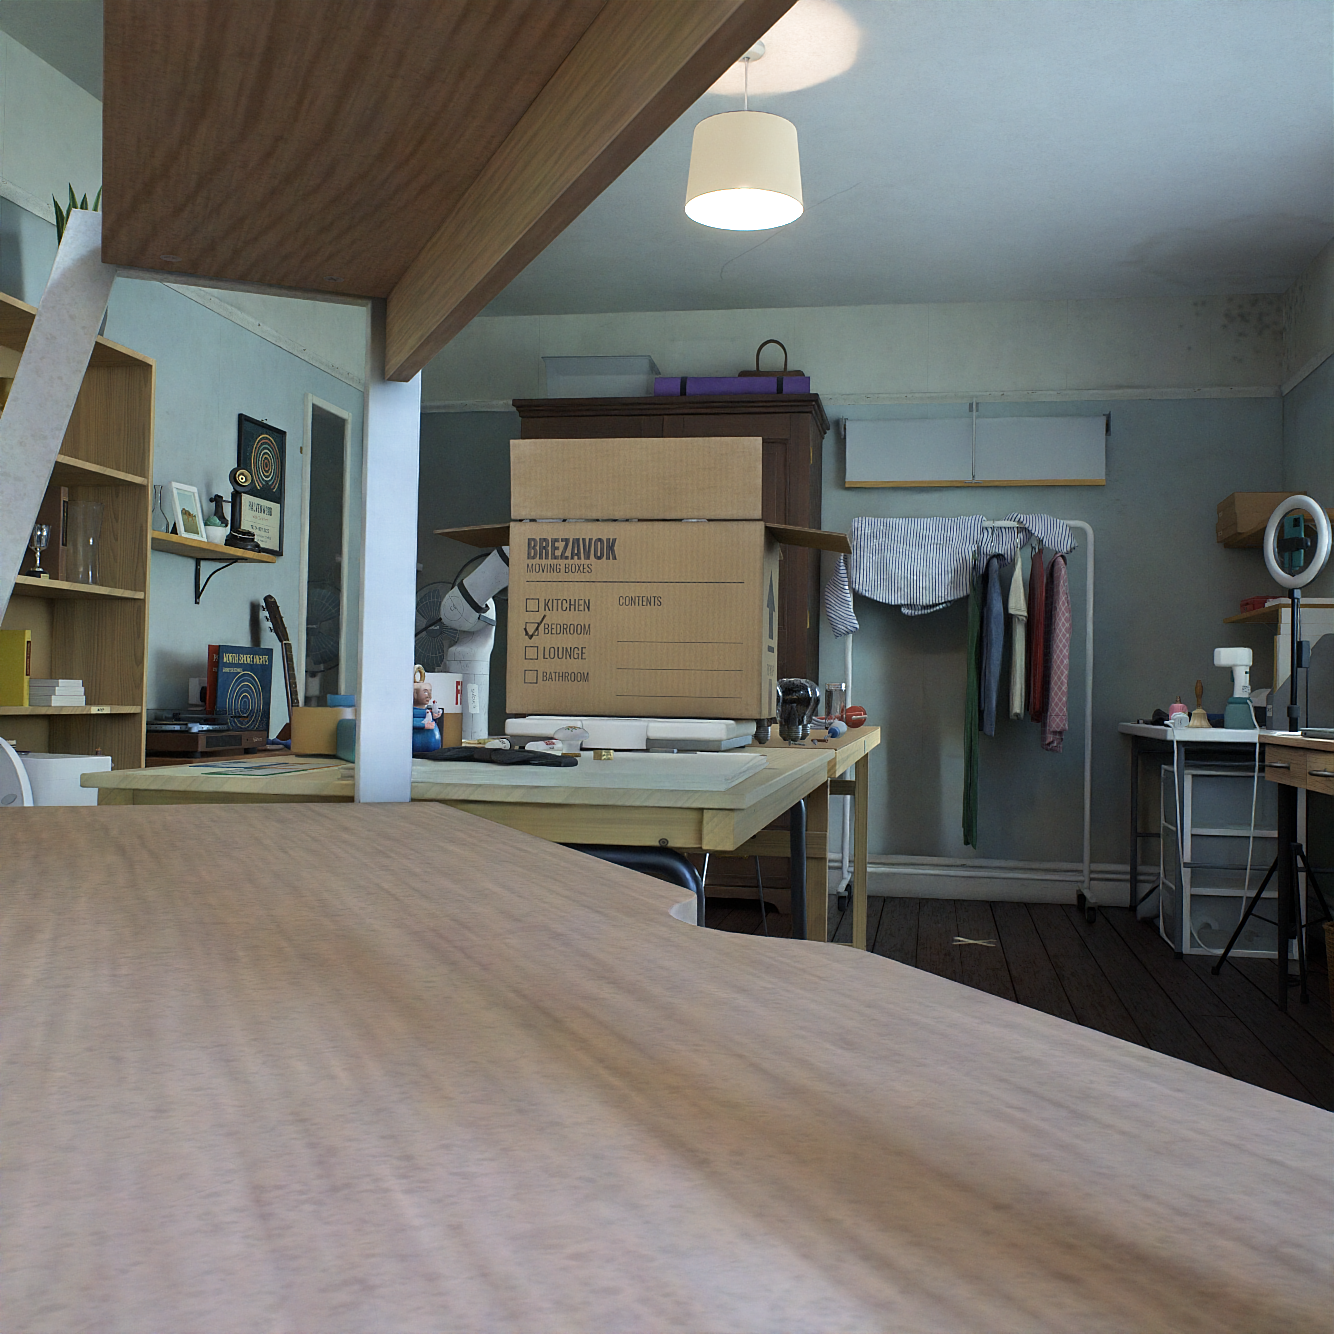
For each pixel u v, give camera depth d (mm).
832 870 5841
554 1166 253
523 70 675
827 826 2251
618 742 1774
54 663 3743
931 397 5830
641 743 1781
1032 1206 237
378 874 648
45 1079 302
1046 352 5765
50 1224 221
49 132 3760
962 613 5796
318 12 621
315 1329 187
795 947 479
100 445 3737
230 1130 270
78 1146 259
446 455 6214
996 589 5248
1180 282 5499
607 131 603
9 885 591
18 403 975
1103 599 5698
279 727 5135
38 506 980
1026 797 5730
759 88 3819
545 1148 263
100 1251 211
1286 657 4466
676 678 1873
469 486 6191
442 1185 242
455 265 862
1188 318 5669
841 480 5900
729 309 6005
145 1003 376
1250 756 5581
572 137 649
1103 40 3505
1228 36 3472
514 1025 359
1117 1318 195
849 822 5855
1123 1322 193
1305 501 4066
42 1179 241
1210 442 5641
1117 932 5018
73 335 989
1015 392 5766
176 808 977
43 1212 226
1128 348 5708
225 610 4731
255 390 4917
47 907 534
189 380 4482
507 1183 244
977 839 5760
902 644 5836
